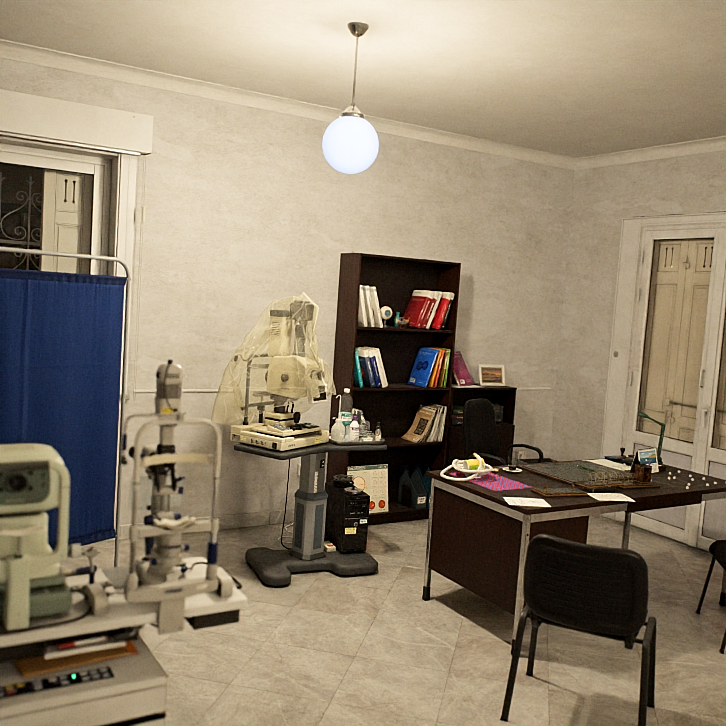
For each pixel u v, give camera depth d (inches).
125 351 153.80
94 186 201.05
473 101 205.27
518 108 209.40
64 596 86.00
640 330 251.55
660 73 170.88
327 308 232.36
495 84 188.03
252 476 225.38
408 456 251.65
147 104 199.54
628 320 256.00
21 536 81.04
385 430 246.02
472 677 144.02
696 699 141.40
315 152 225.13
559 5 136.39
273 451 177.79
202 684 134.96
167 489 95.54
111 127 190.52
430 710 131.45
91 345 147.93
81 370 146.80
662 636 168.17
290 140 220.76
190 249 209.17
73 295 143.65
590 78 178.01
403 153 240.45
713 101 190.06
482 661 150.75
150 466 96.90
